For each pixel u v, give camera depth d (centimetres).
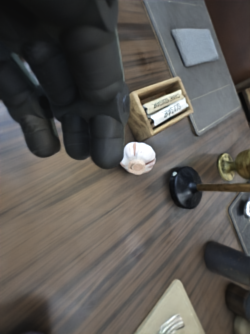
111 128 5.2
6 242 16.7
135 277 23.6
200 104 36.9
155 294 24.9
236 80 53.2
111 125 5.2
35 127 6.5
